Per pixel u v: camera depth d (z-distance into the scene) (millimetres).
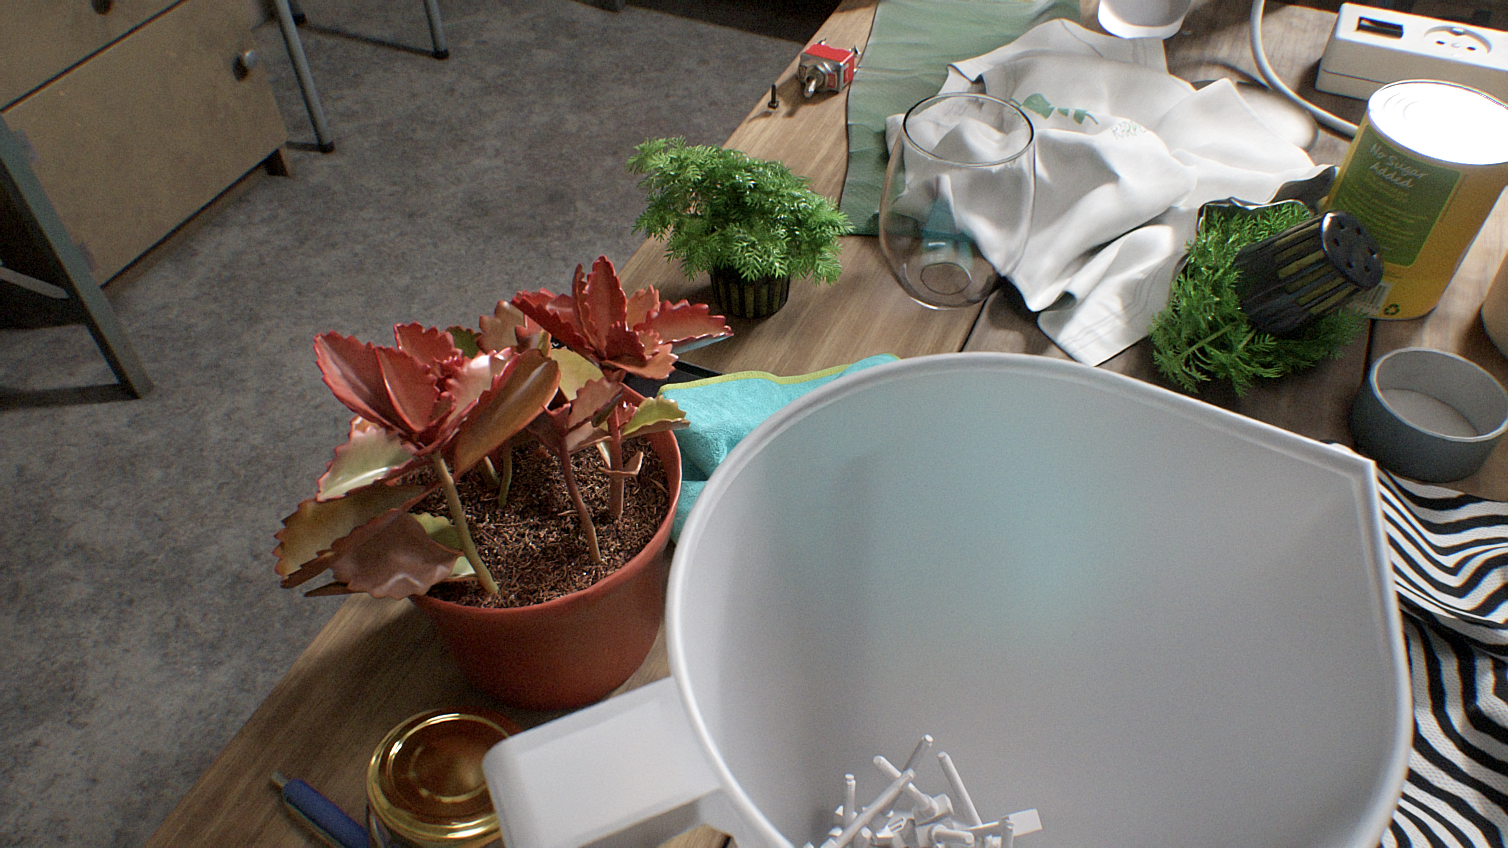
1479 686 460
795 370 598
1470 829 427
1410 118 575
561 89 2212
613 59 2287
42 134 1546
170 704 1314
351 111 2161
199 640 1372
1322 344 572
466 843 360
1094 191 642
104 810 1228
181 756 1270
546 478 443
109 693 1324
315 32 2365
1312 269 539
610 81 2231
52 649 1365
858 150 730
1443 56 734
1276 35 833
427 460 356
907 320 624
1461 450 526
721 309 631
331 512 361
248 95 1854
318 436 1597
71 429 1608
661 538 411
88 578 1434
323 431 1603
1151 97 750
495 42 2335
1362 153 584
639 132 2110
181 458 1570
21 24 1473
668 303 389
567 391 438
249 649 1364
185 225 1887
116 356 1583
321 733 458
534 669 433
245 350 1716
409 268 1845
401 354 348
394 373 350
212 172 1834
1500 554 492
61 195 1600
